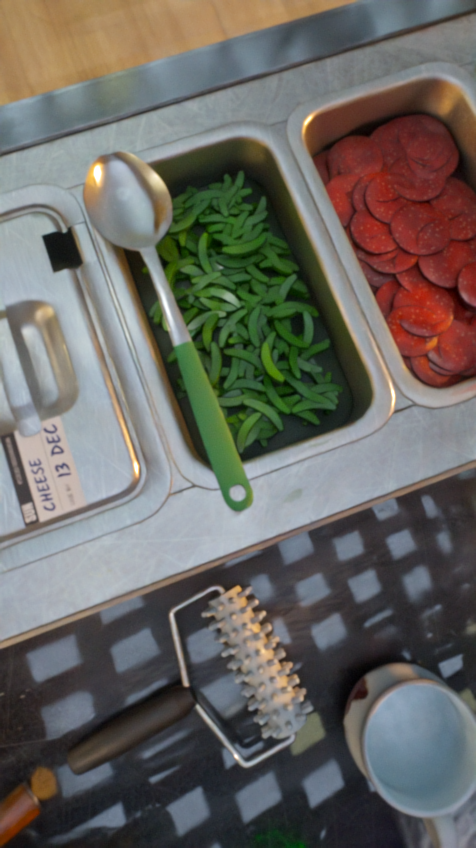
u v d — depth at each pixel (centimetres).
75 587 36.2
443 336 43.3
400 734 45.3
